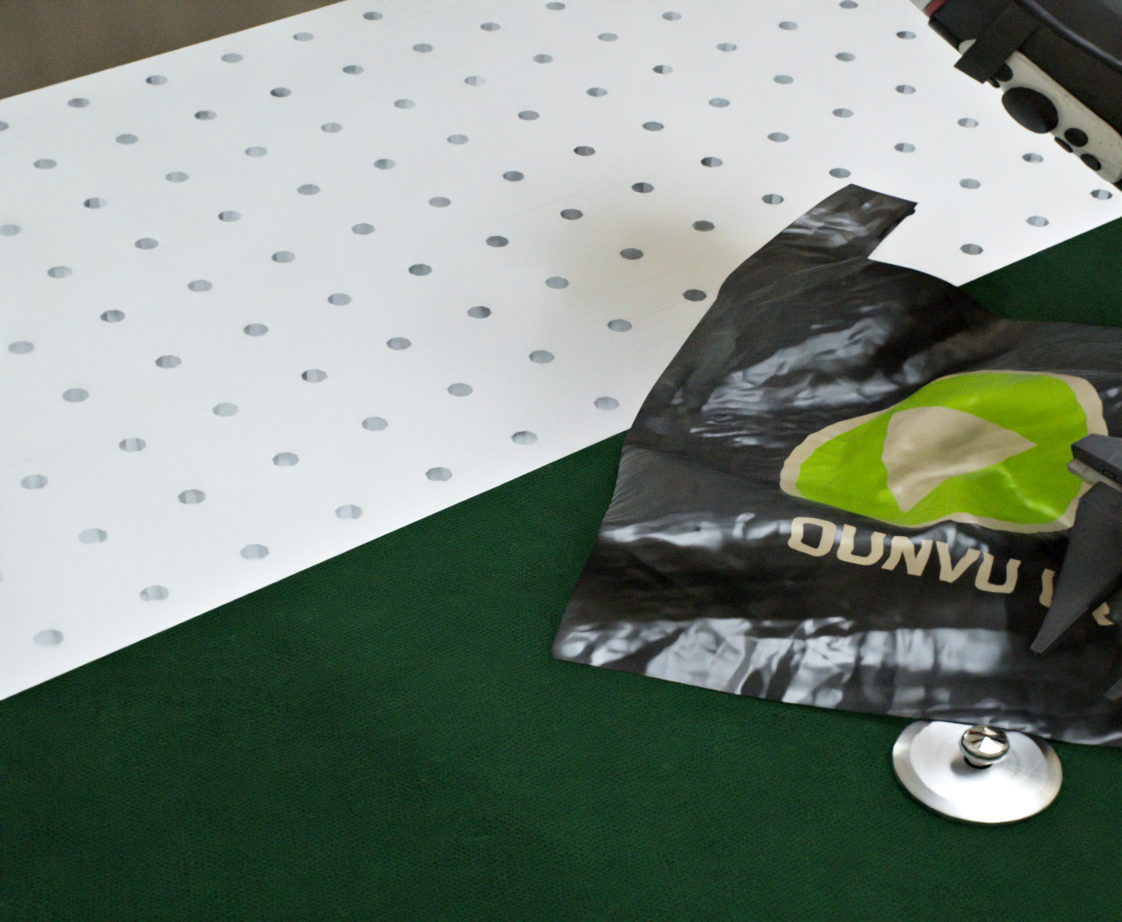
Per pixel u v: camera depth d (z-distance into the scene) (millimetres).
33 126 1234
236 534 982
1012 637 939
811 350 1075
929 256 1174
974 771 881
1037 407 986
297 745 886
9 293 1114
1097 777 889
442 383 1073
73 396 1062
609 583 929
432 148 1236
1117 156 1019
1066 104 1015
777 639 933
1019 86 1027
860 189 1218
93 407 1047
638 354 1097
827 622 938
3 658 918
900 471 1003
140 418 1042
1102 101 1006
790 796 877
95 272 1131
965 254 1177
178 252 1148
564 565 974
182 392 1059
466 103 1274
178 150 1222
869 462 1006
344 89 1280
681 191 1213
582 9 1364
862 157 1247
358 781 873
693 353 1088
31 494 998
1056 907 840
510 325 1111
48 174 1198
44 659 919
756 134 1261
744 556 927
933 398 1017
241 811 859
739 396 1063
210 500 999
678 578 927
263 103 1264
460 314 1117
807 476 1025
